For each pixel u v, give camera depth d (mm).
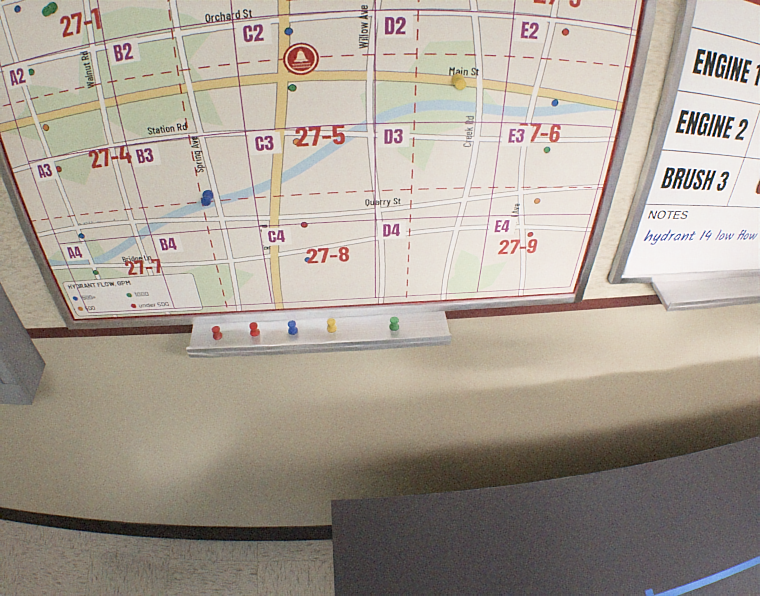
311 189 782
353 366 1078
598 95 706
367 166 764
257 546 1640
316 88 676
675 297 940
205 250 838
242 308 930
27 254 814
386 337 908
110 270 844
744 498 807
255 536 1638
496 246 884
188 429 1194
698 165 795
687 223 880
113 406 1120
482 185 802
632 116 724
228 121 694
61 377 1041
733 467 858
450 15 620
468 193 810
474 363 1106
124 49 600
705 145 768
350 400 1155
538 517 823
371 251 870
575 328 1063
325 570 1589
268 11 596
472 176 789
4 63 572
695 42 643
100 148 692
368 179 779
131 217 779
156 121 678
